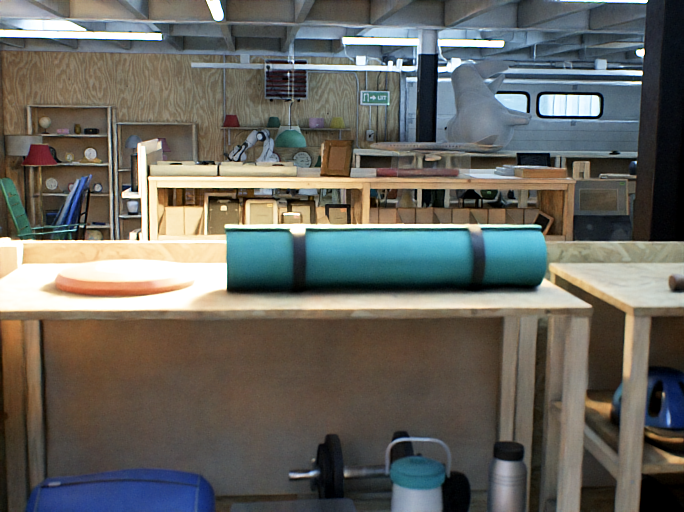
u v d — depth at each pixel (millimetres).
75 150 10926
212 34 9144
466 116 7487
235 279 1758
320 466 2081
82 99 10870
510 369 2188
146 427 2155
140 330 2120
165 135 10997
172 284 1780
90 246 2150
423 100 7592
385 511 2063
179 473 1882
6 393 2138
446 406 2215
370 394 2193
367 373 2185
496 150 7562
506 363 2185
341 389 2185
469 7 6621
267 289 1822
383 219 4914
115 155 10593
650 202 3323
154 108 10961
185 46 10885
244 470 2192
